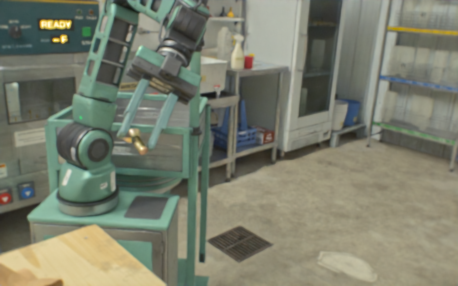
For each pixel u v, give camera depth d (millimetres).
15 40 1944
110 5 1117
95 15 2175
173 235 1274
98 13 2183
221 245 2469
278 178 3478
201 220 1862
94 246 869
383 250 2505
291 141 3806
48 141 1353
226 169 3313
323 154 4106
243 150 3451
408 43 4247
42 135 2144
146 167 1346
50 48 2061
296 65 3568
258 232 2634
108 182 1201
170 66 748
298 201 3083
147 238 1166
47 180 2249
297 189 3286
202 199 1830
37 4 1969
